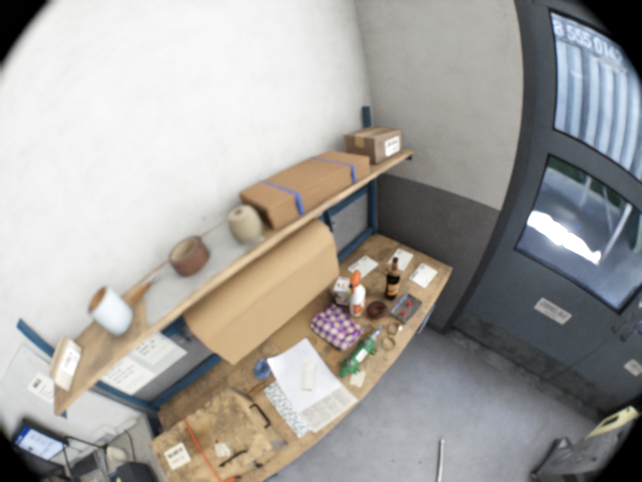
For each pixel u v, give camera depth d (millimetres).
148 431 523
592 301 424
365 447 1015
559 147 402
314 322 957
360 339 874
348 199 1079
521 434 606
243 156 632
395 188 1170
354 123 911
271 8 391
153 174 453
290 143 733
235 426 501
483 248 906
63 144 210
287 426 623
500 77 402
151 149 419
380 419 1162
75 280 342
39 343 195
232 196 666
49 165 194
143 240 497
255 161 670
